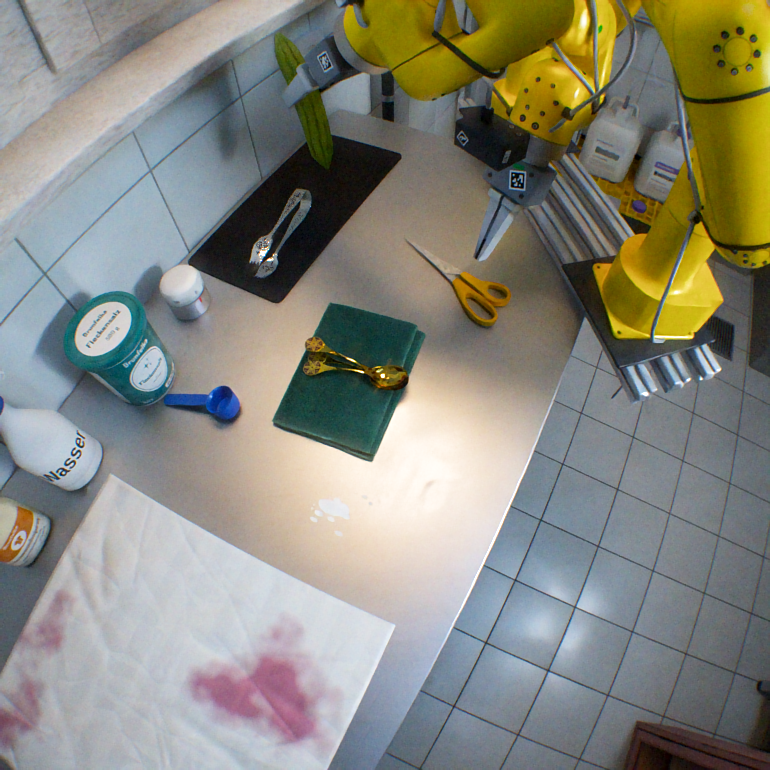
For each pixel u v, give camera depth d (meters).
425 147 0.845
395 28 0.337
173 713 0.424
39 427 0.453
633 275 0.551
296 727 0.422
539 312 0.660
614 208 0.724
